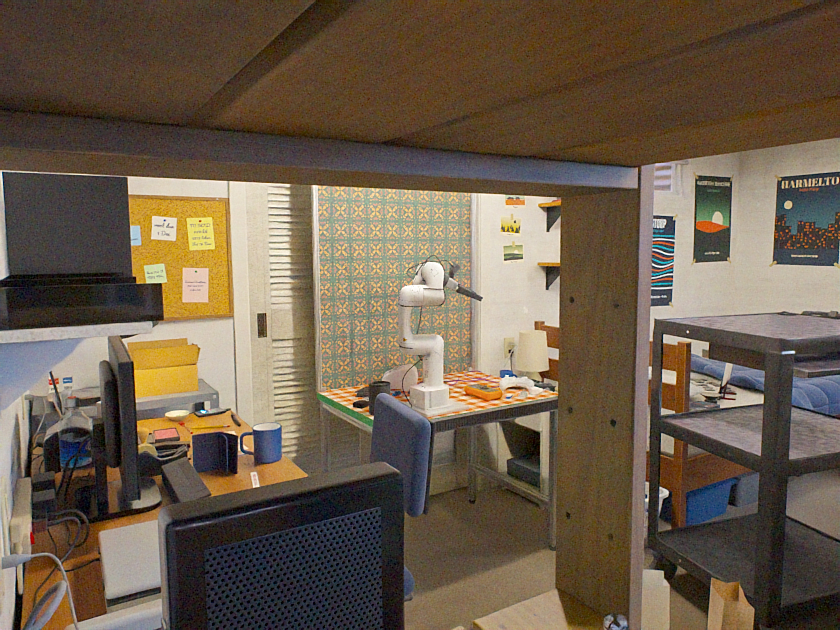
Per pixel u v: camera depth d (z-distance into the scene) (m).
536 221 3.482
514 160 0.425
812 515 3.073
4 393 1.037
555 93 0.263
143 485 1.535
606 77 0.239
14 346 1.039
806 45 0.196
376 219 2.856
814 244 4.027
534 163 0.435
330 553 0.385
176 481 1.486
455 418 2.332
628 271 0.506
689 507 2.918
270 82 0.236
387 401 1.909
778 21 0.183
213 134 0.321
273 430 1.721
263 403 2.770
